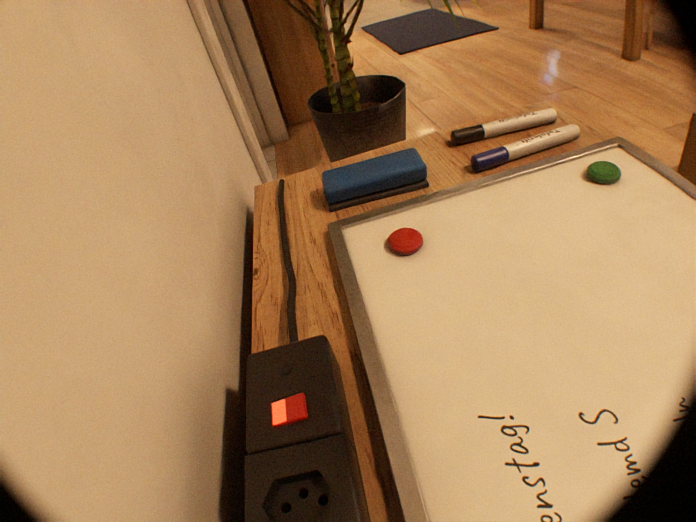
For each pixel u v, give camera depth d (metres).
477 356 0.220
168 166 0.279
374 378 0.223
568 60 1.611
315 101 1.272
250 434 0.185
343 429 0.179
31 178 0.136
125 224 0.198
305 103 1.745
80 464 0.116
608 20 1.958
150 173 0.245
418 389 0.214
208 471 0.200
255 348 0.278
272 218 0.410
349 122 1.073
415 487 0.170
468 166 0.389
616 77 1.374
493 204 0.321
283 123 1.639
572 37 1.843
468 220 0.314
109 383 0.147
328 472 0.161
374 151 0.468
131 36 0.270
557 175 0.328
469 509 0.159
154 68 0.303
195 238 0.292
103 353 0.150
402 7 3.573
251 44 1.421
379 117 1.060
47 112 0.154
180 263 0.252
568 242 0.266
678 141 0.972
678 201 0.262
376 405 0.209
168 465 0.166
